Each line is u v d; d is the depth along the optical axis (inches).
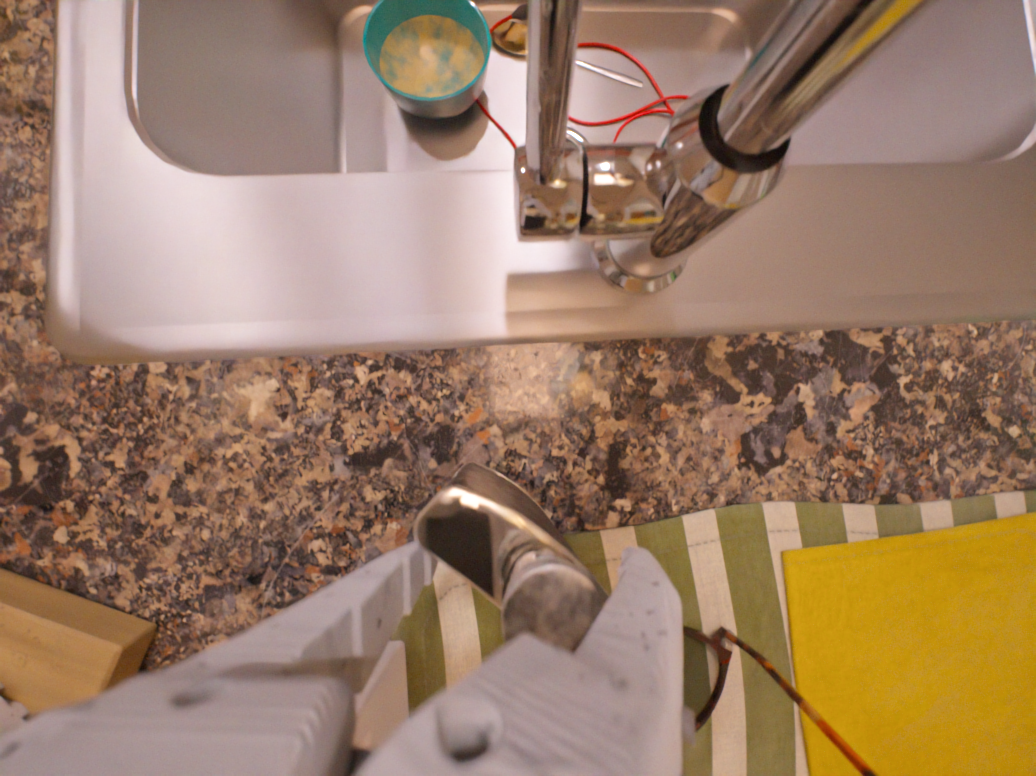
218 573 6.39
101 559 6.30
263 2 10.72
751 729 6.65
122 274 6.55
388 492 6.64
